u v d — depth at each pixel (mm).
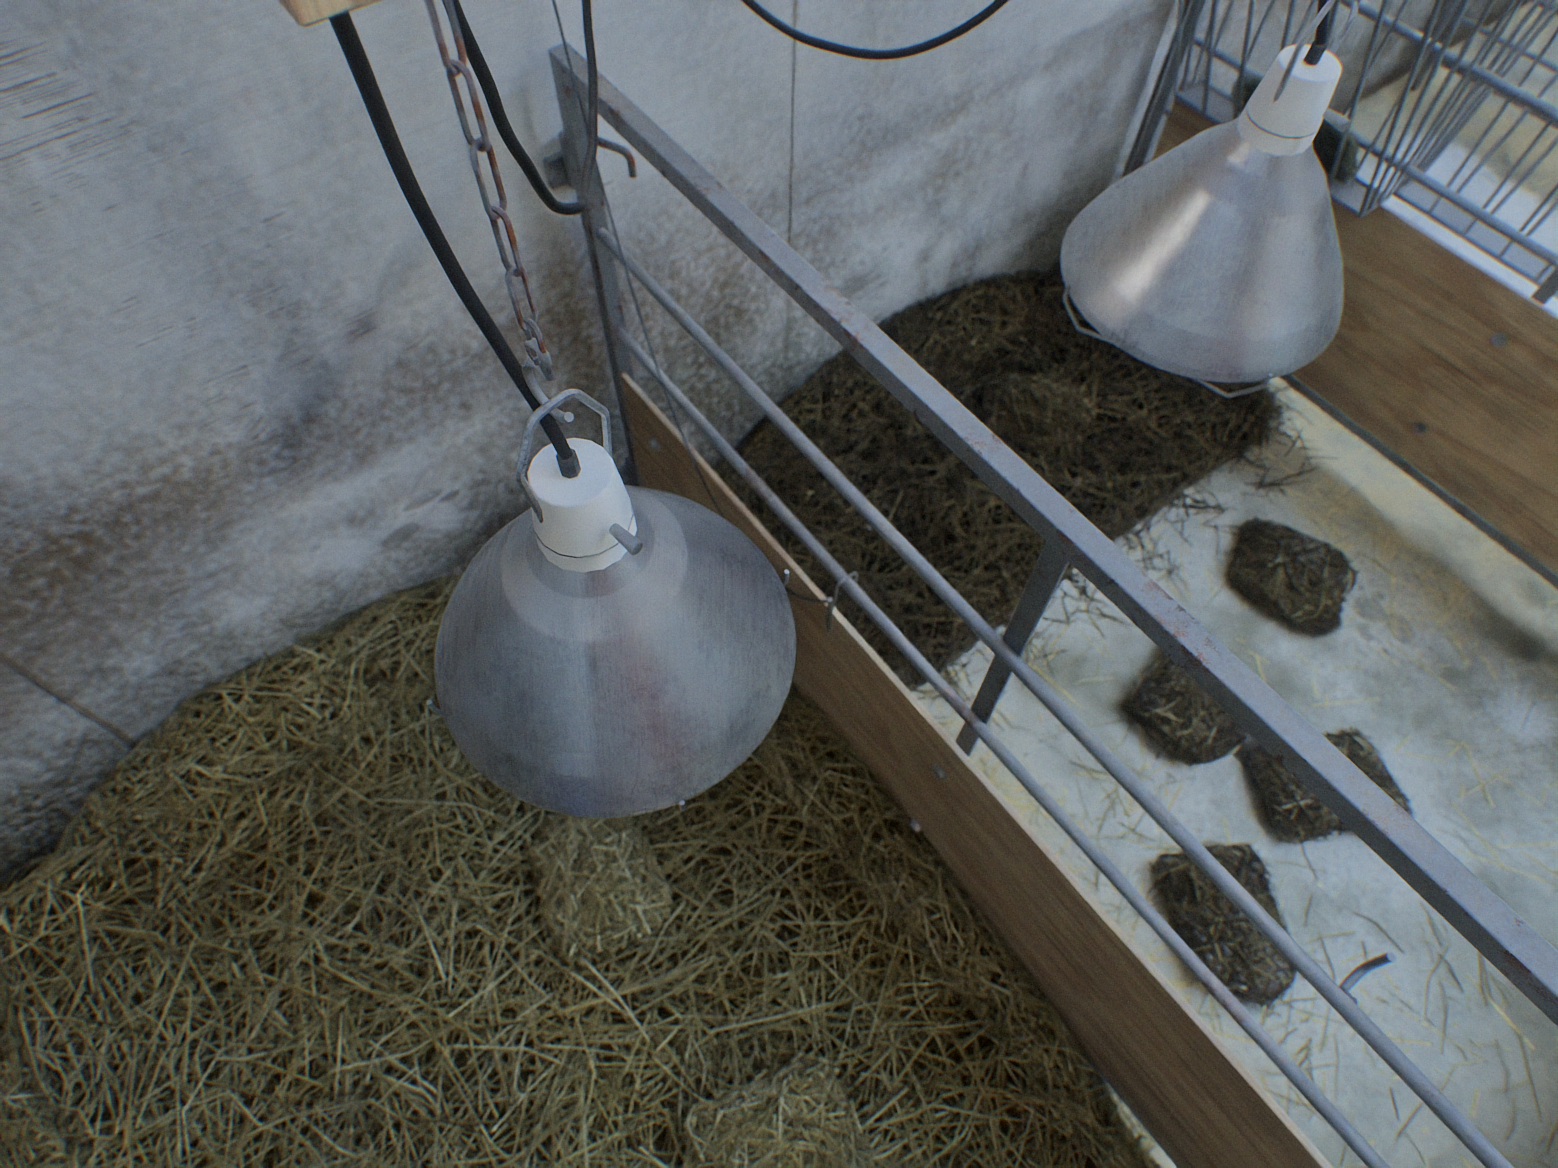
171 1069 1279
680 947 1368
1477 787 1641
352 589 1498
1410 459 1831
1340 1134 885
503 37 1030
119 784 1436
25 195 864
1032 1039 1302
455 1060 1306
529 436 494
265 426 1191
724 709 659
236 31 875
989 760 1650
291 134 967
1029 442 1843
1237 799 1624
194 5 841
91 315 971
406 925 1375
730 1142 1197
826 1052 1312
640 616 602
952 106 1568
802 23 1262
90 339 987
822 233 1592
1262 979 1425
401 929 1373
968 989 1343
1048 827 1594
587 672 607
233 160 950
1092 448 1856
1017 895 1211
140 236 947
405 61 985
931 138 1592
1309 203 812
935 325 1889
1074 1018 1281
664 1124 1261
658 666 619
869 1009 1351
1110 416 1912
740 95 1283
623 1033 1313
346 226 1072
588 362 1465
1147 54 1810
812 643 1345
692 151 1300
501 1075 1279
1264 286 832
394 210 1093
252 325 1086
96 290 957
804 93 1350
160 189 928
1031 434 1830
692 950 1365
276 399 1173
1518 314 1545
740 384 1099
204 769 1447
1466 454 1737
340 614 1522
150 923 1384
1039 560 818
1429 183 1561
